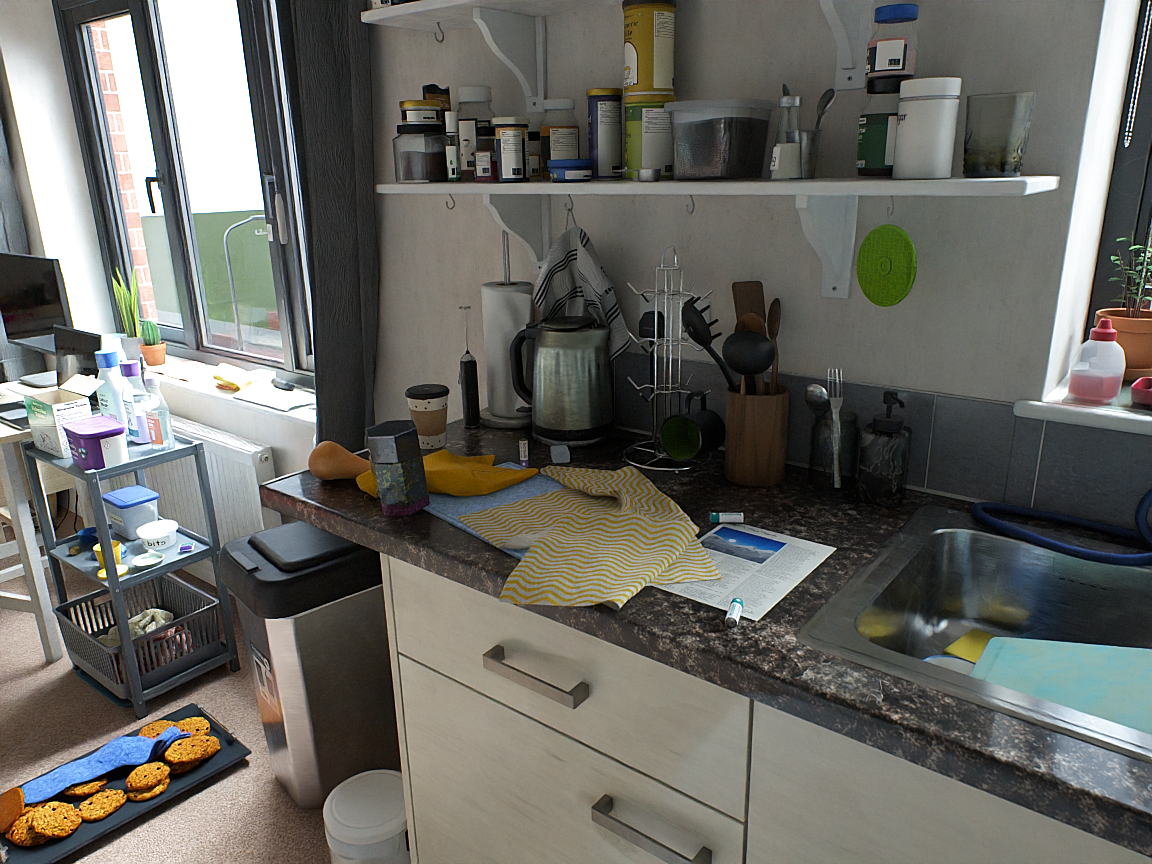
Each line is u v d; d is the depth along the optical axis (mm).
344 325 1994
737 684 903
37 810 1876
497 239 1786
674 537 1153
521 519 1258
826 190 1130
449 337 1956
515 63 1550
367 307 2025
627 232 1579
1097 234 1343
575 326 1535
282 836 1889
